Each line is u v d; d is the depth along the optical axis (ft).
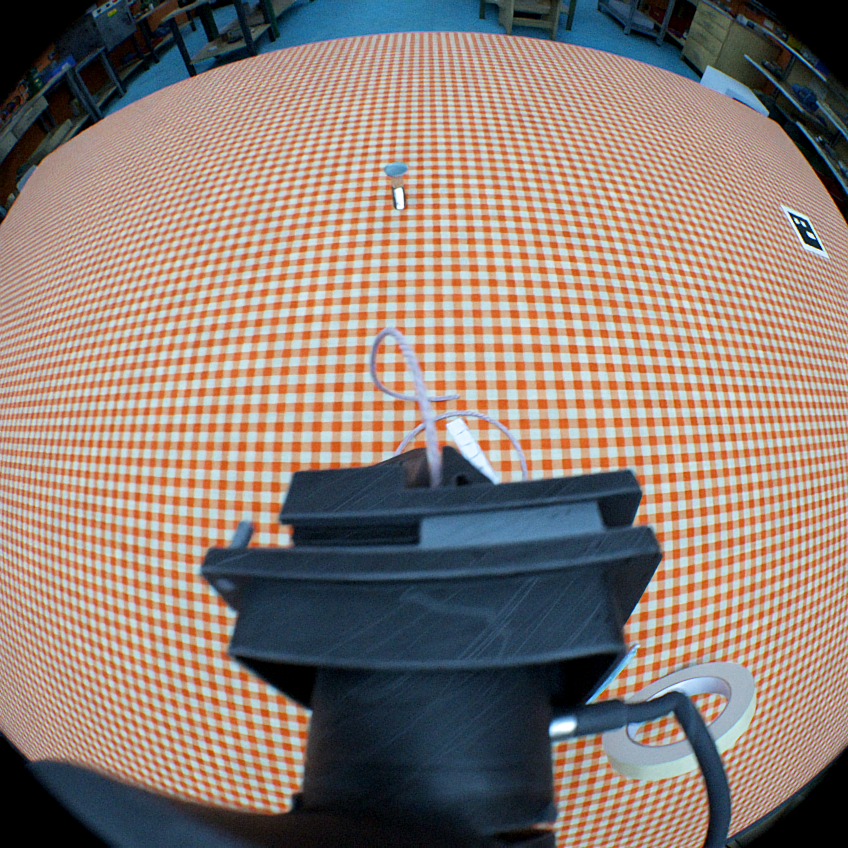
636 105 1.439
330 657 0.224
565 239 1.161
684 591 0.878
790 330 1.086
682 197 1.242
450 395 1.017
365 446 0.997
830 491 0.920
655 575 0.895
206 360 1.069
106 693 0.782
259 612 0.253
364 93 1.423
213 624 0.875
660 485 0.957
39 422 1.032
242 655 0.250
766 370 1.042
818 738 0.606
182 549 0.927
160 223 1.242
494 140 1.301
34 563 0.889
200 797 0.695
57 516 0.941
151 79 6.710
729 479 0.953
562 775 0.746
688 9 5.943
